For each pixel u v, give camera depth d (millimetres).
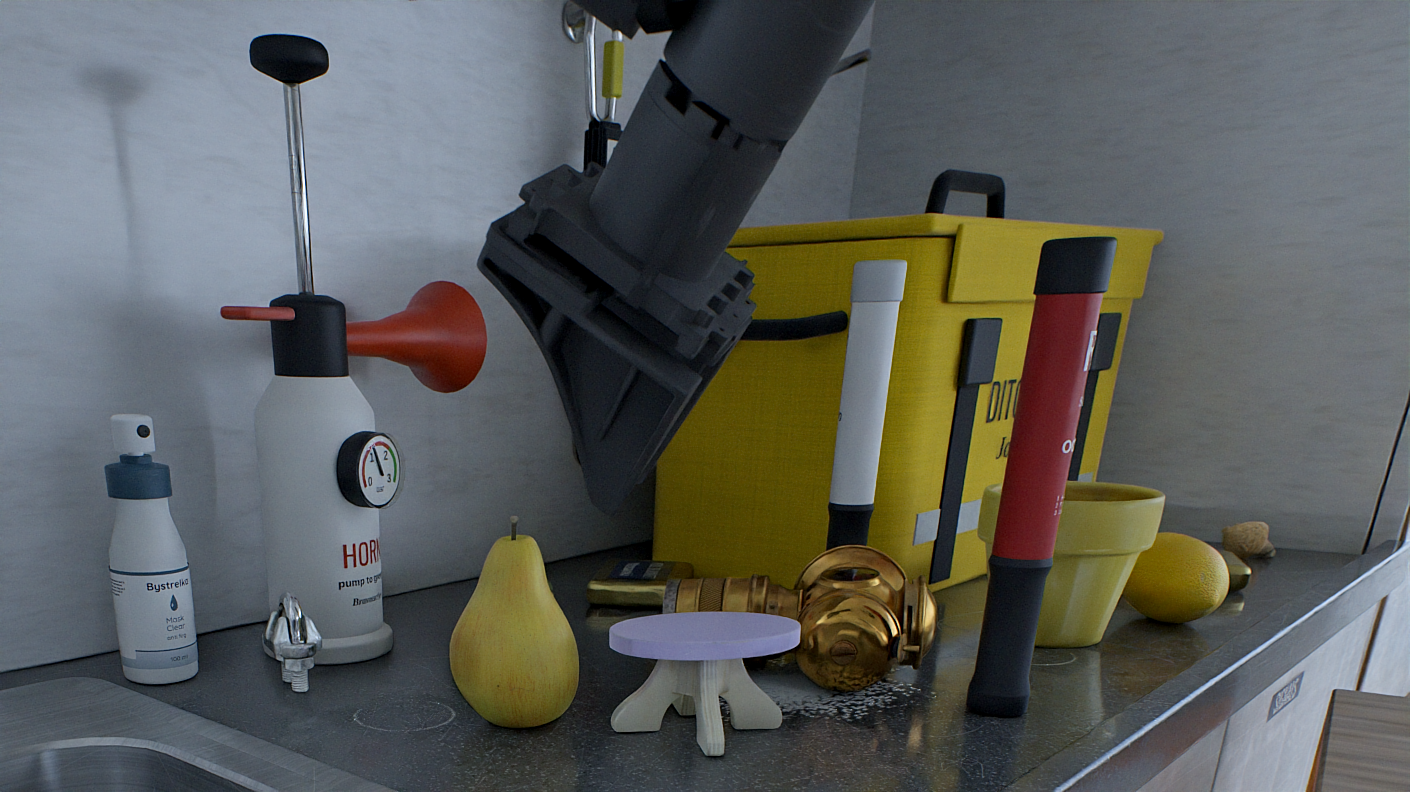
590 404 509
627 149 455
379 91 816
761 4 408
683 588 725
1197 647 788
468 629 602
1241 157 1062
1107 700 681
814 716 652
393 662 749
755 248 880
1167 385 1134
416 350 783
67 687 683
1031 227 878
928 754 596
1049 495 611
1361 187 1017
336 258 819
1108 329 1016
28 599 715
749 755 593
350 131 806
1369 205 1016
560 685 607
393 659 756
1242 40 1045
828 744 609
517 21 890
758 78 421
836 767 578
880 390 783
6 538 697
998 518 630
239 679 710
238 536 811
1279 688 863
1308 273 1050
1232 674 691
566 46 931
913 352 832
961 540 947
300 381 699
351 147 809
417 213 861
